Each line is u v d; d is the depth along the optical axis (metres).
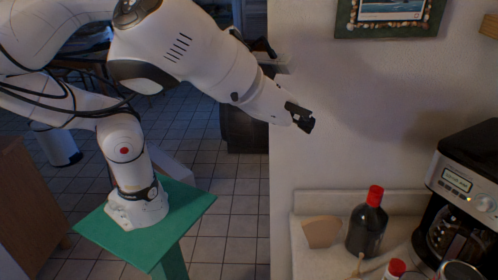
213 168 2.624
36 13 0.426
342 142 0.806
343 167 0.854
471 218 0.597
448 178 0.616
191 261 1.849
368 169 0.854
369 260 0.802
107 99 0.788
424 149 0.807
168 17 0.315
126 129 0.712
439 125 0.763
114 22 0.328
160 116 3.474
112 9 0.457
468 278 0.568
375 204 0.718
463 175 0.585
